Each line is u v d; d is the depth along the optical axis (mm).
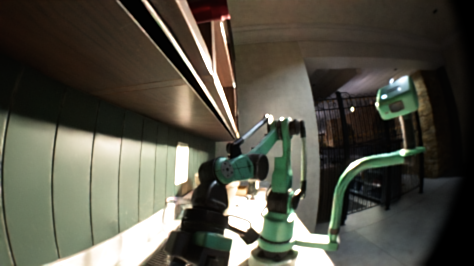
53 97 216
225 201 168
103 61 177
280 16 1821
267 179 1612
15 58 142
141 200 429
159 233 471
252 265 257
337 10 1402
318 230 1284
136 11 98
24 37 108
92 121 303
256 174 230
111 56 167
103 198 295
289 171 336
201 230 128
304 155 345
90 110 299
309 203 1329
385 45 1325
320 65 1980
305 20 1772
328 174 1651
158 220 488
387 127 1240
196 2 159
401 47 1142
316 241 220
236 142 313
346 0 1190
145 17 104
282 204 293
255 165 236
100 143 318
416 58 930
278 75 1932
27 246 99
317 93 3504
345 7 1296
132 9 96
